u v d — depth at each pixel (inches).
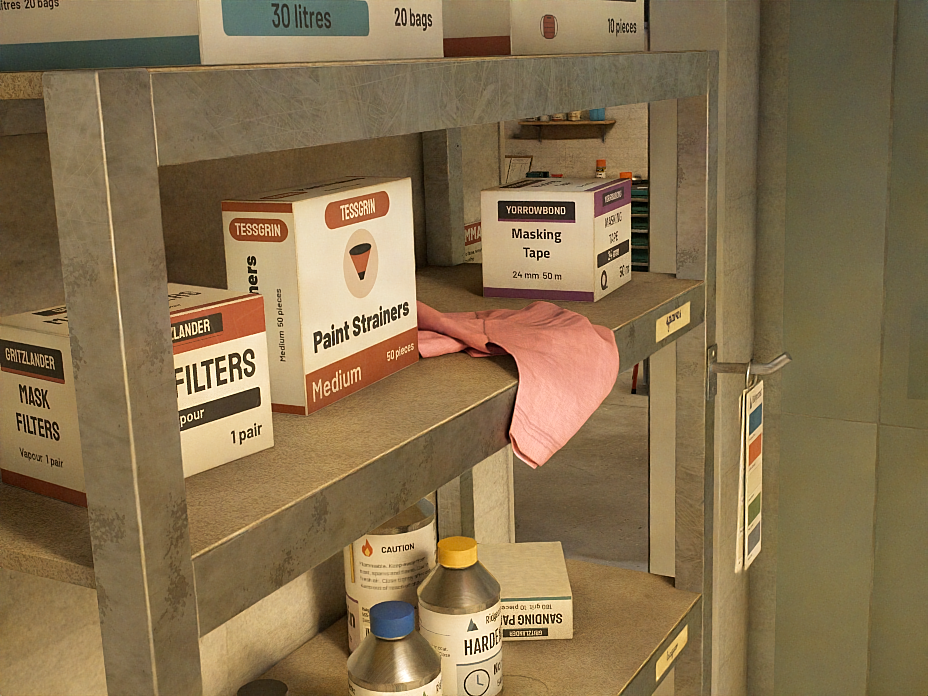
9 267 37.40
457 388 36.66
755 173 107.65
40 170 38.16
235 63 27.16
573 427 38.85
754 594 116.68
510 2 39.10
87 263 22.44
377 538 48.38
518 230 49.16
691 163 51.79
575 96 39.26
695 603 54.95
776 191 107.70
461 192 58.53
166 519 23.86
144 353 22.98
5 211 37.11
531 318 44.19
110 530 23.64
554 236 48.62
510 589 52.05
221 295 30.79
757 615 116.99
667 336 48.79
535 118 341.43
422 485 32.59
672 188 101.34
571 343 40.50
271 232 33.41
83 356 22.99
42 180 38.26
